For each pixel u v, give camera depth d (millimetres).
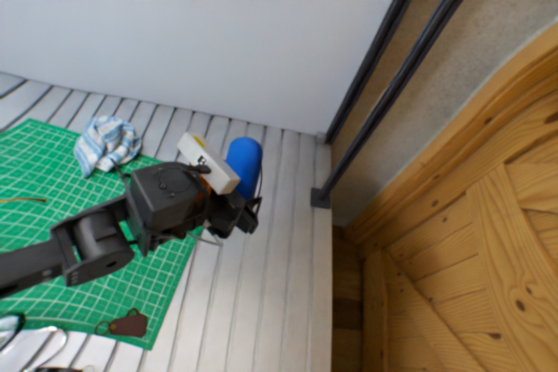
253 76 803
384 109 533
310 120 930
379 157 1167
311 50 722
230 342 623
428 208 1097
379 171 1246
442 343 845
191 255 695
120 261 332
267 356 612
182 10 652
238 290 686
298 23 665
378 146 1113
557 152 665
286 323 663
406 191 1170
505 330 674
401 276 1177
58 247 290
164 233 353
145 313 603
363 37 680
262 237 756
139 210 328
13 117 788
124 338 568
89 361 544
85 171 720
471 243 858
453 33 705
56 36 733
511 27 680
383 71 837
